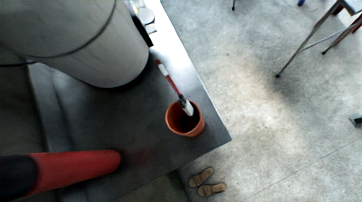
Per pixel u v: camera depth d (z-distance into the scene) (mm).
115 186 391
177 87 440
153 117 425
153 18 482
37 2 212
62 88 455
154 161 400
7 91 344
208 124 414
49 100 418
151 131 417
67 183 260
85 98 445
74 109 440
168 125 295
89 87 452
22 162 198
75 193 366
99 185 393
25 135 336
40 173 213
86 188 393
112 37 287
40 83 417
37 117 375
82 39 250
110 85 389
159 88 442
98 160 317
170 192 902
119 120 427
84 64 291
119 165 386
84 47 264
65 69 298
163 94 437
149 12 488
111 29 279
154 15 487
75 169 263
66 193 347
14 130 321
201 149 401
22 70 400
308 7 1435
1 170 176
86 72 315
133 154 406
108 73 342
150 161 400
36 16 215
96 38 267
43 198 313
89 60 288
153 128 418
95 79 349
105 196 387
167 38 475
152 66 457
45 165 219
